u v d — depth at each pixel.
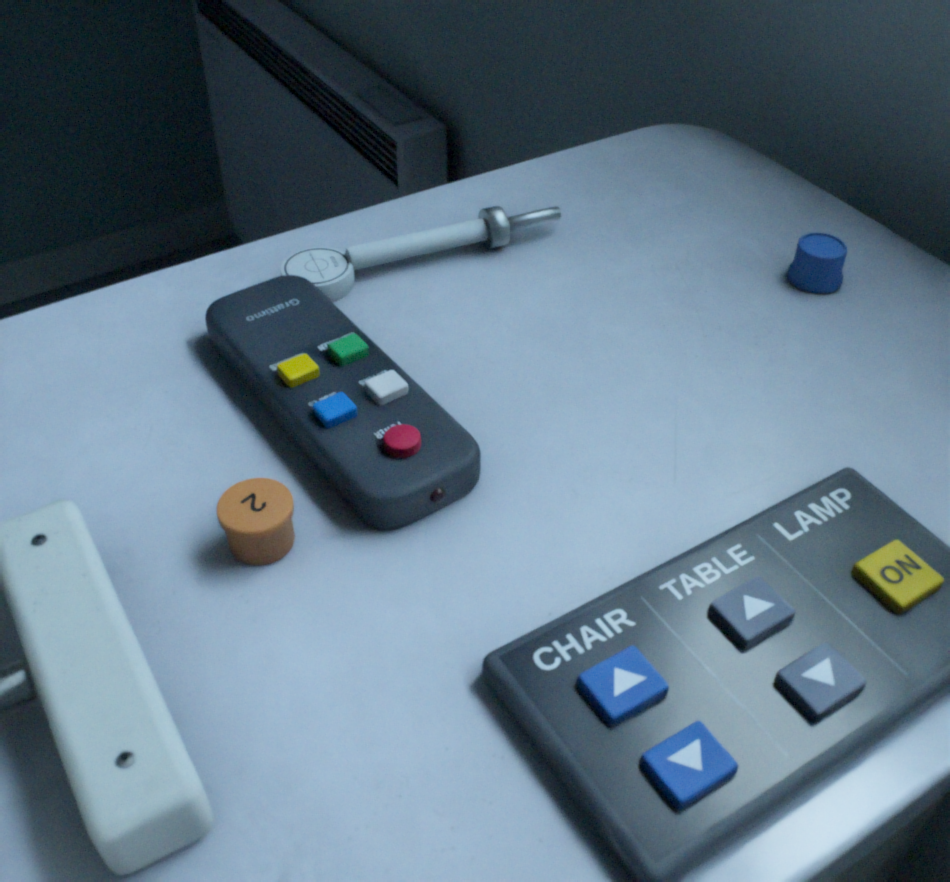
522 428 0.444
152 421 0.445
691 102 0.799
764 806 0.303
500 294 0.519
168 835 0.290
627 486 0.418
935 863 0.865
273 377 0.439
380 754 0.327
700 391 0.464
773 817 0.312
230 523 0.372
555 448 0.435
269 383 0.437
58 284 1.955
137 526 0.399
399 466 0.399
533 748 0.329
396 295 0.518
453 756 0.327
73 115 1.792
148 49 1.796
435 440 0.410
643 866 0.289
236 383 0.465
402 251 0.526
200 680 0.347
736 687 0.332
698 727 0.316
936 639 0.347
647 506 0.410
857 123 0.666
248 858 0.301
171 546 0.392
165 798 0.284
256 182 1.600
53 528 0.358
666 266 0.540
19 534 0.355
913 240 0.661
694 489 0.417
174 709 0.338
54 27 1.686
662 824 0.297
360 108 1.150
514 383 0.467
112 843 0.278
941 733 0.333
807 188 0.605
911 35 0.605
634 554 0.391
